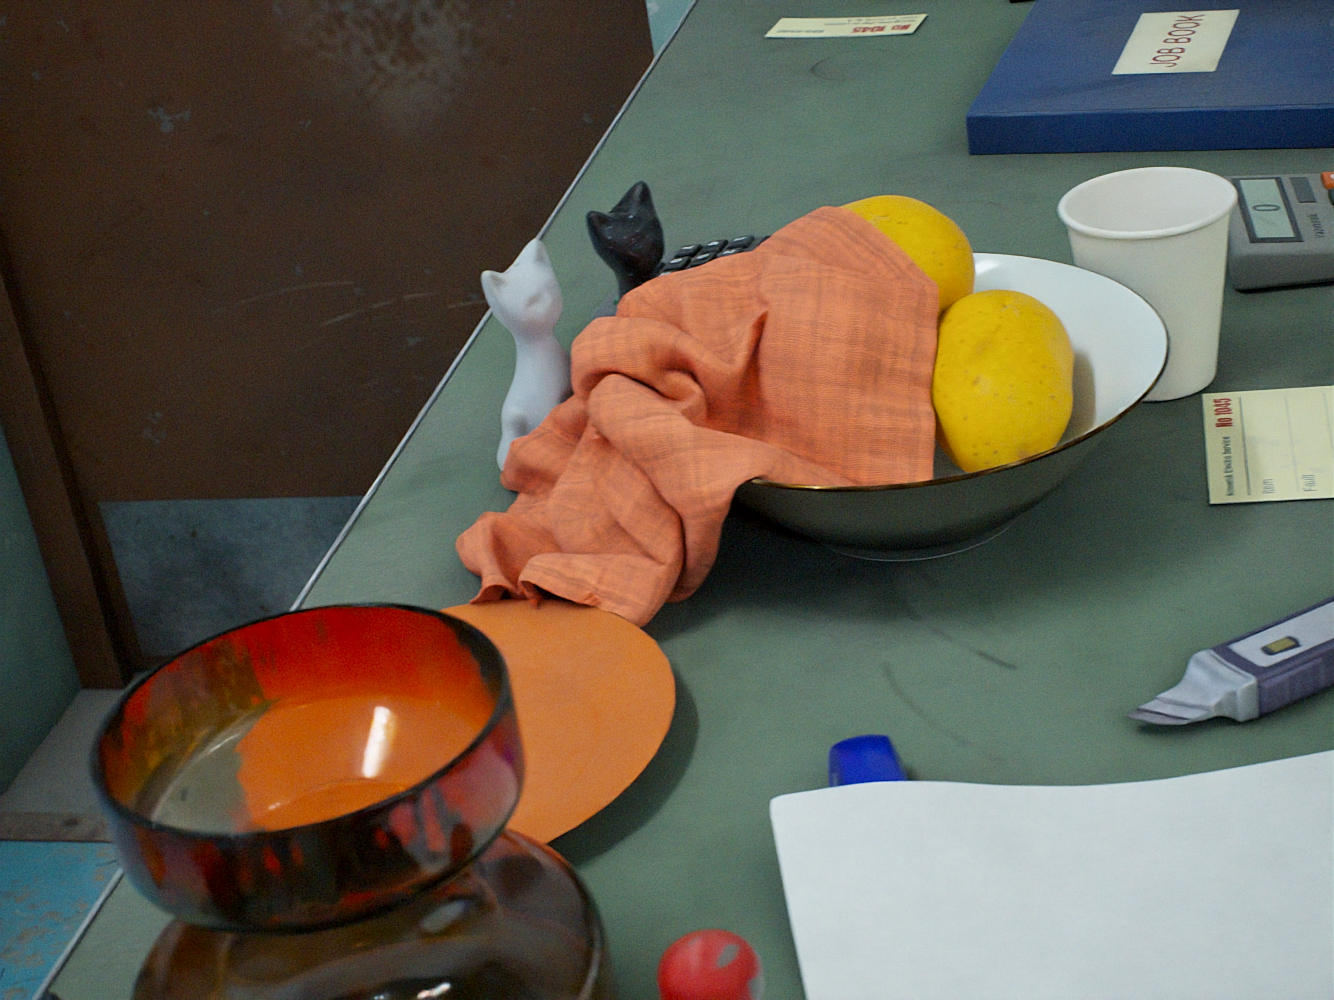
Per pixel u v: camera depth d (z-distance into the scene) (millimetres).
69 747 2876
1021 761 933
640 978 854
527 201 2566
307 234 2642
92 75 2605
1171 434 1140
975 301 1084
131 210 2676
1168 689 960
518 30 2474
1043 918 846
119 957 909
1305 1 1558
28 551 2873
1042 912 849
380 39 2512
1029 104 1470
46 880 2646
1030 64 1531
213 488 2833
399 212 2605
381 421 2738
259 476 2811
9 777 2822
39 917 2588
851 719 974
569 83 2490
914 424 1059
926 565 1069
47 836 2714
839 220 1120
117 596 2942
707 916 879
